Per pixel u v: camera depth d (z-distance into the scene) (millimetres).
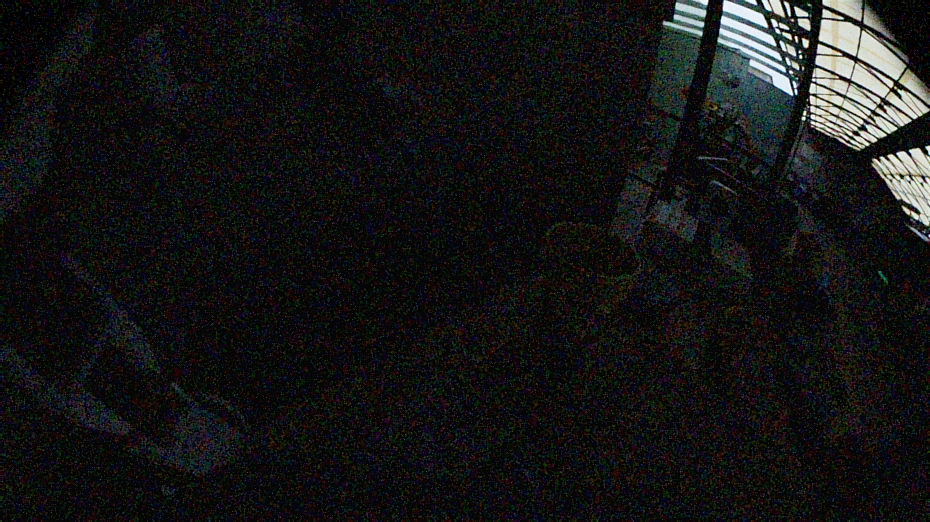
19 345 97
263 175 601
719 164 652
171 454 307
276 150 583
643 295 371
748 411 301
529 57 808
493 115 919
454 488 56
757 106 2815
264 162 582
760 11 726
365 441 235
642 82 1235
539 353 336
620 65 1058
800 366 316
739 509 223
